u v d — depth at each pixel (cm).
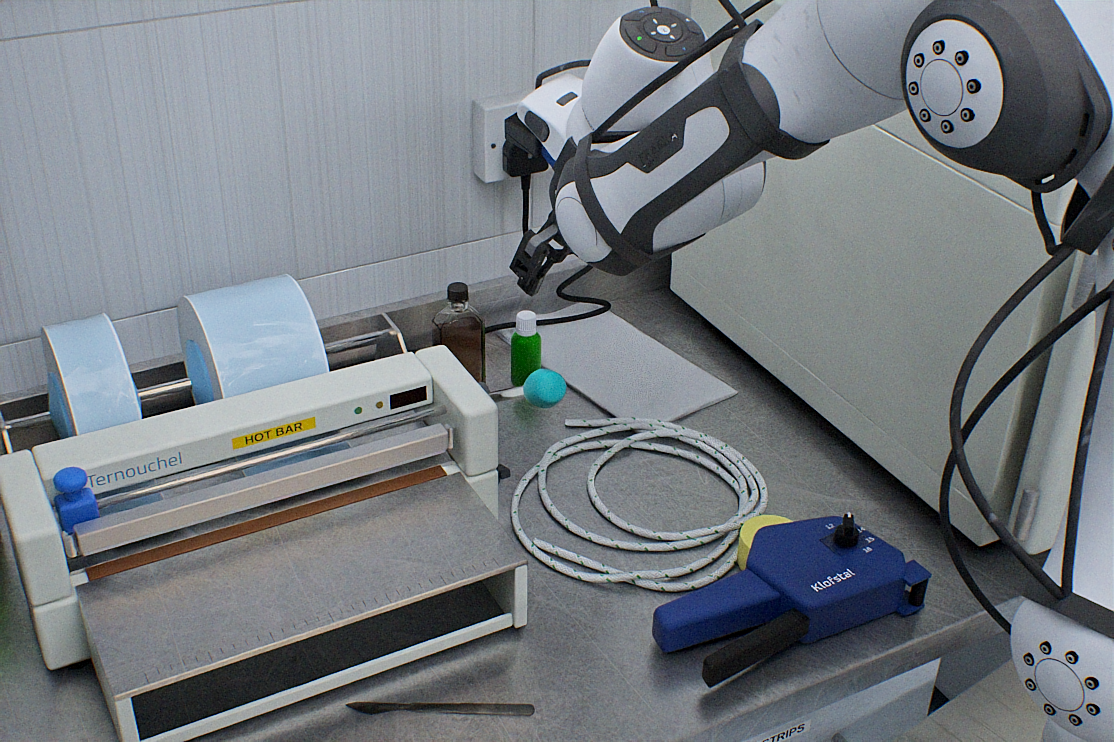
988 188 113.7
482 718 109.5
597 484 135.7
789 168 137.5
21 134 124.6
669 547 127.0
